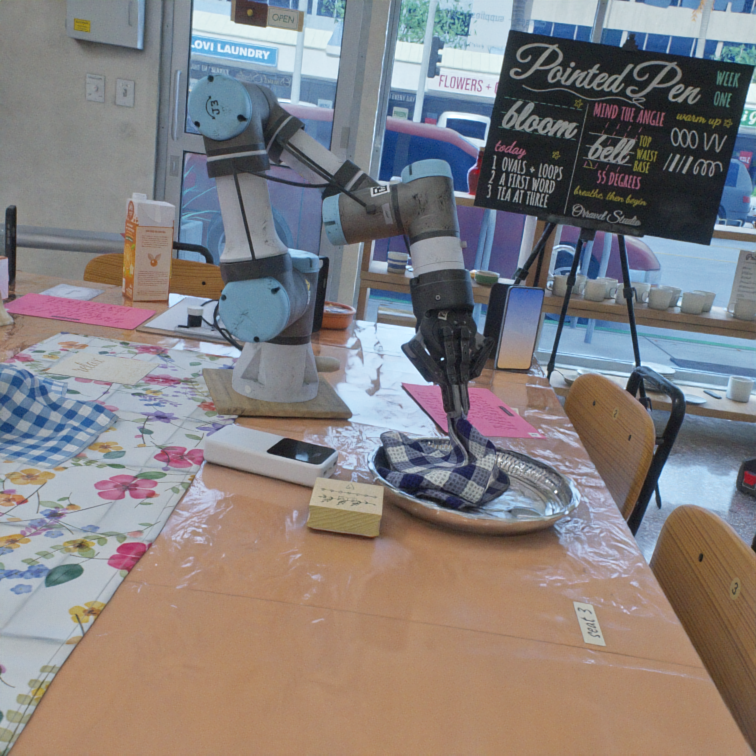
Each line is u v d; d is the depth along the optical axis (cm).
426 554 90.3
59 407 113.0
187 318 166.9
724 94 299.9
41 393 112.6
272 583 80.7
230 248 113.7
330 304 192.0
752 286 423.3
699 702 72.5
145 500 93.4
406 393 145.3
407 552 90.1
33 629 69.5
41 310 165.2
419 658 72.4
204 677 66.5
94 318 164.9
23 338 146.4
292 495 99.9
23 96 436.7
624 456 143.3
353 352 167.1
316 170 106.1
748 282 423.4
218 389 129.6
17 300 170.1
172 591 77.3
